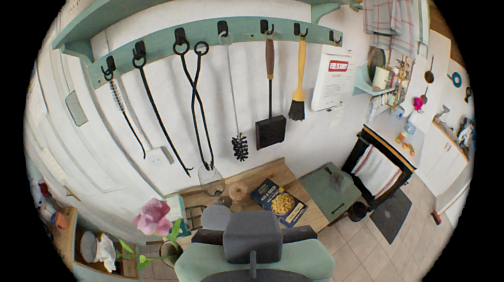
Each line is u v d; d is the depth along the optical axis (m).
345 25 0.361
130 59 0.207
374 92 0.472
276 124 0.467
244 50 0.325
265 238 0.055
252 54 0.339
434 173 0.623
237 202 0.520
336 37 0.367
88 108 0.197
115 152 0.305
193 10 0.217
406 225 0.592
